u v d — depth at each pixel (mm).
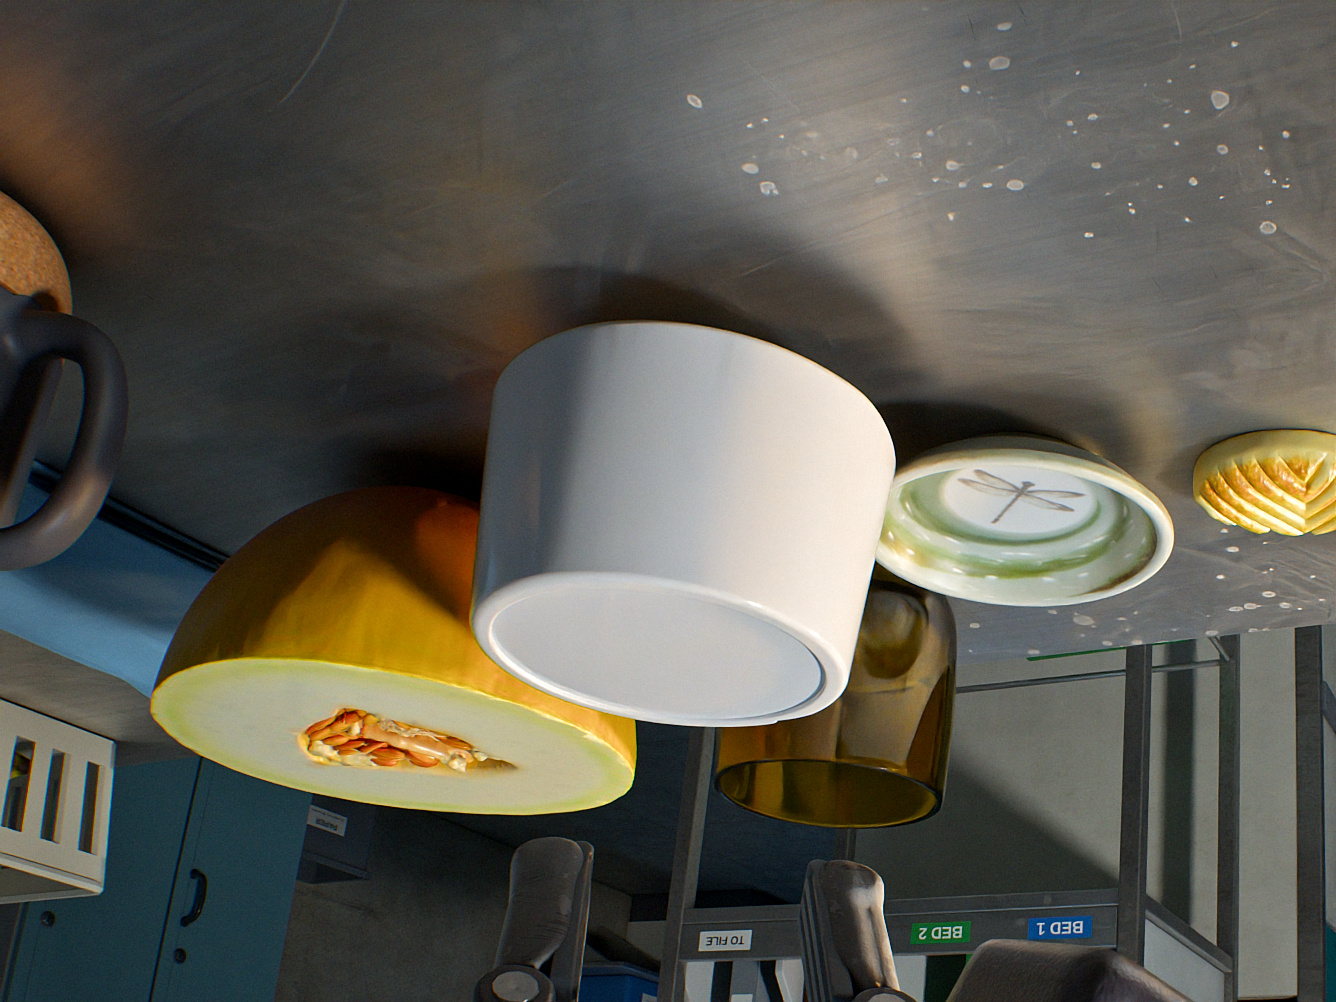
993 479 452
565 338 361
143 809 2741
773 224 355
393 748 493
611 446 349
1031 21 291
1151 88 307
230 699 437
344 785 517
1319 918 2062
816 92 312
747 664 388
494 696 426
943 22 292
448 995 4055
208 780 2889
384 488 459
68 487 318
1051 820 2270
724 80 309
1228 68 300
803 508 364
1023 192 341
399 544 430
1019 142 325
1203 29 290
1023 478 450
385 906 3872
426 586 425
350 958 3744
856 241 360
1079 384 416
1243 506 445
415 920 3968
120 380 333
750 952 1798
